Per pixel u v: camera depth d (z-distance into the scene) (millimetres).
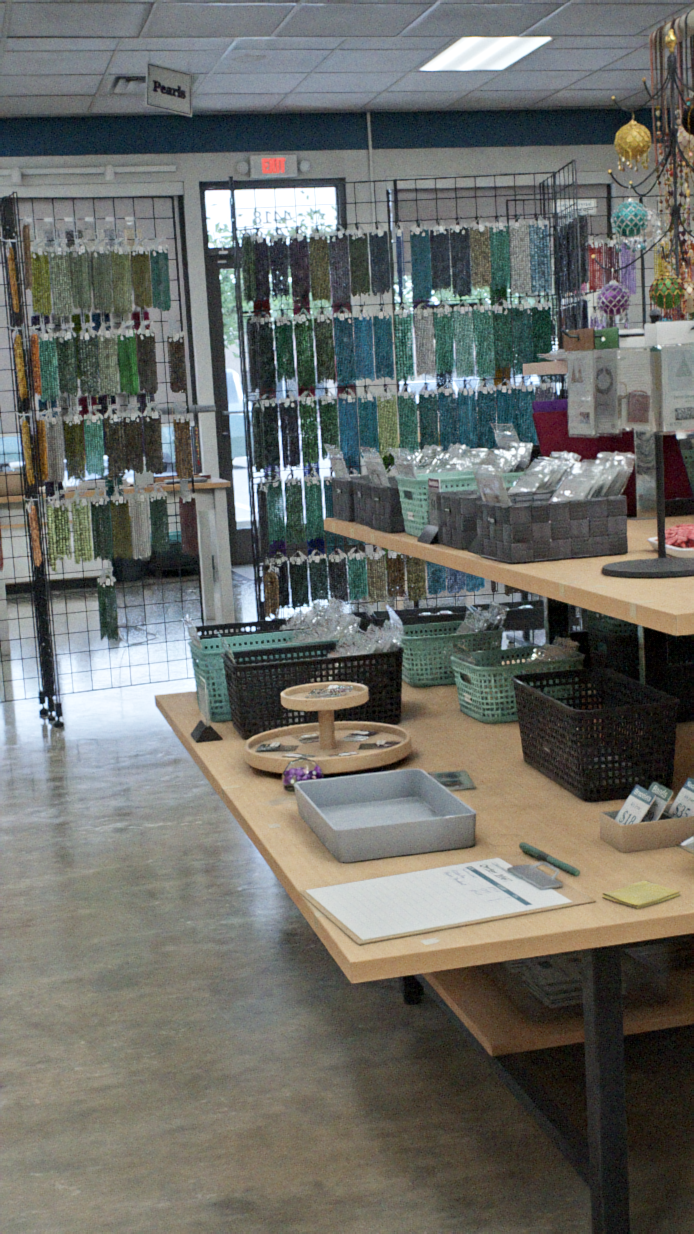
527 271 5974
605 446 3214
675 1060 2675
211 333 10744
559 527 2490
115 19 6939
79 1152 2468
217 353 10838
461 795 2541
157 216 10565
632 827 2178
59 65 8753
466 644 3476
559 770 2548
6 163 10239
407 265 11014
